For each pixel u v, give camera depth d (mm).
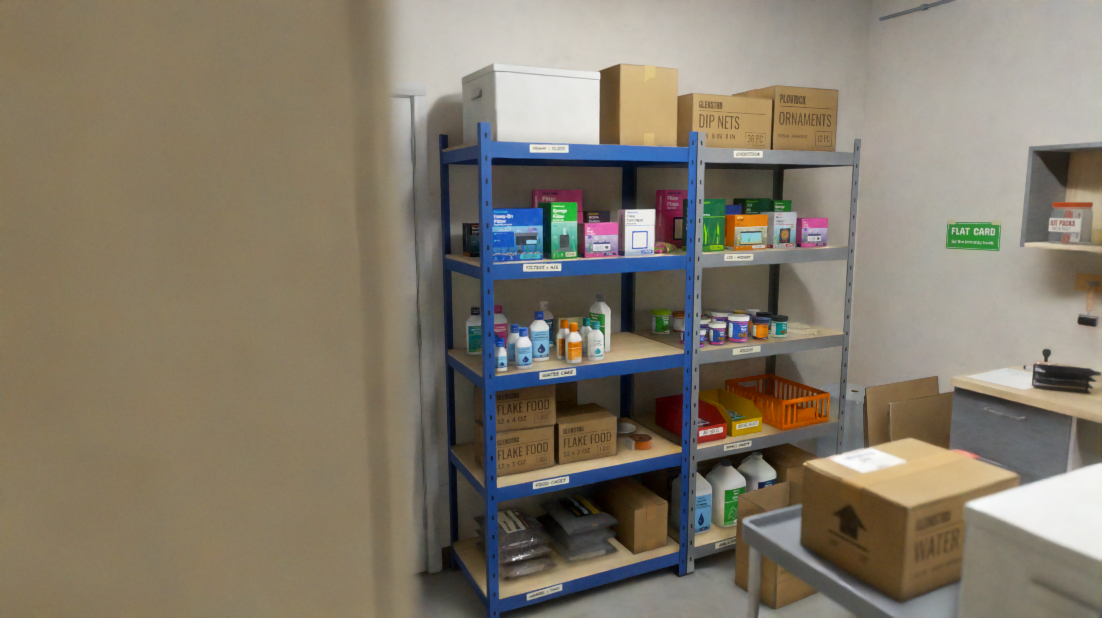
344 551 394
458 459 2815
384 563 407
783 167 3483
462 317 2897
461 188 2823
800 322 3727
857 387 3658
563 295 3088
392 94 374
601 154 2515
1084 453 2402
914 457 1565
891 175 3600
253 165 348
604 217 2897
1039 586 1054
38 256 315
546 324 2660
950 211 3320
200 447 355
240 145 345
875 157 3681
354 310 379
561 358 2687
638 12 3065
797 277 3675
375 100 371
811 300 3740
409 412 2854
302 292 366
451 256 2714
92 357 329
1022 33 2971
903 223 3555
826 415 3221
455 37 2733
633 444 2877
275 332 363
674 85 2654
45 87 308
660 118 2646
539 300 3040
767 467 3215
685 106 2786
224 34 335
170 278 339
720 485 3095
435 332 2855
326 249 369
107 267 327
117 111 321
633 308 3249
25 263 313
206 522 361
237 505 366
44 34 306
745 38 3330
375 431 403
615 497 2993
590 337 2654
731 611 2691
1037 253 2975
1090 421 2391
